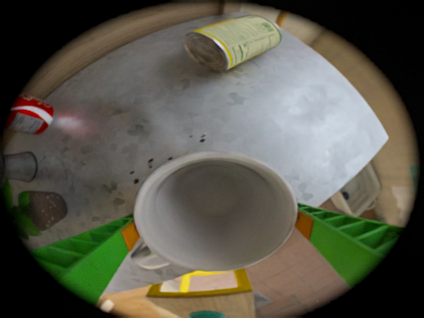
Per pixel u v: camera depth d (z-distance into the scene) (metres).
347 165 0.204
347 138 0.205
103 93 0.202
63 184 0.200
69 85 0.202
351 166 0.204
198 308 0.383
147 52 0.203
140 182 0.202
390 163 0.687
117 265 0.062
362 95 0.599
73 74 0.209
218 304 0.384
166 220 0.135
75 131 0.201
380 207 0.952
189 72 0.204
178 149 0.202
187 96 0.203
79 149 0.201
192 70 0.204
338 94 0.206
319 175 0.204
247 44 0.145
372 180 0.934
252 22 0.130
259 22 0.130
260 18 0.130
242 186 0.188
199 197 0.195
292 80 0.205
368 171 0.901
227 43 0.136
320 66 0.206
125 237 0.077
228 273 1.056
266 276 1.058
